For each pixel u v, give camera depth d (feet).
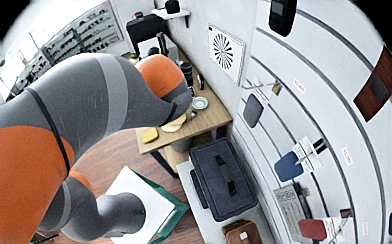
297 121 0.934
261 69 1.089
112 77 0.425
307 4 0.252
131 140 5.584
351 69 0.276
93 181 4.955
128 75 0.500
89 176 5.068
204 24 1.689
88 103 0.343
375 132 0.236
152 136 2.360
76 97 0.291
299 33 0.489
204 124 2.445
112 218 1.395
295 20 0.438
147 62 0.790
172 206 2.135
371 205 0.246
